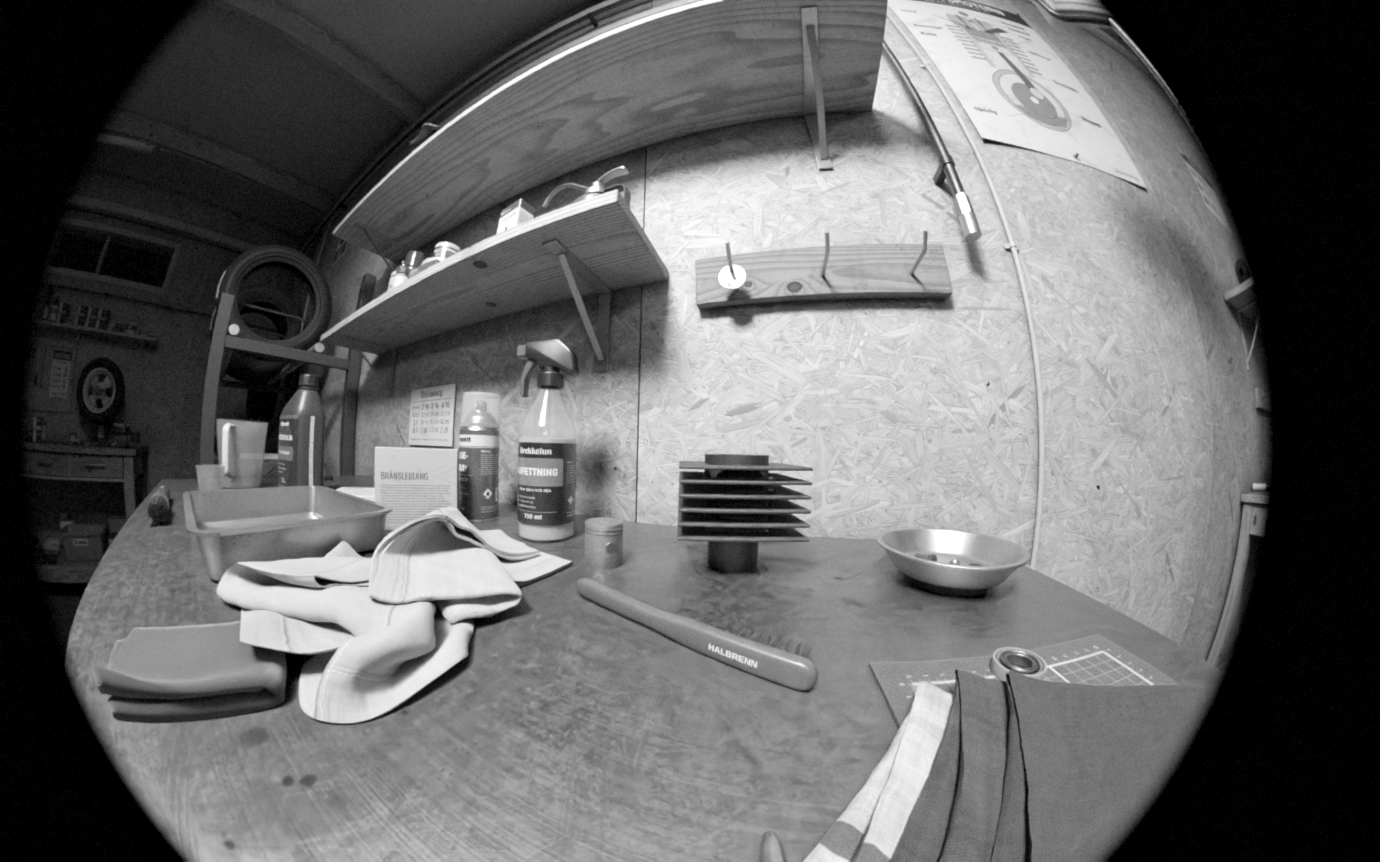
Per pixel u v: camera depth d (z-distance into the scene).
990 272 0.313
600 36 0.307
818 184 0.414
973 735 0.058
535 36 0.698
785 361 0.431
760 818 0.064
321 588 0.140
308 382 0.438
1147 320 0.175
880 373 0.381
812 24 0.245
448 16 0.628
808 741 0.093
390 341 0.748
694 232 0.490
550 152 0.538
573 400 0.560
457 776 0.072
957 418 0.338
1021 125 0.248
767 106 0.413
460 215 0.705
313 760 0.055
